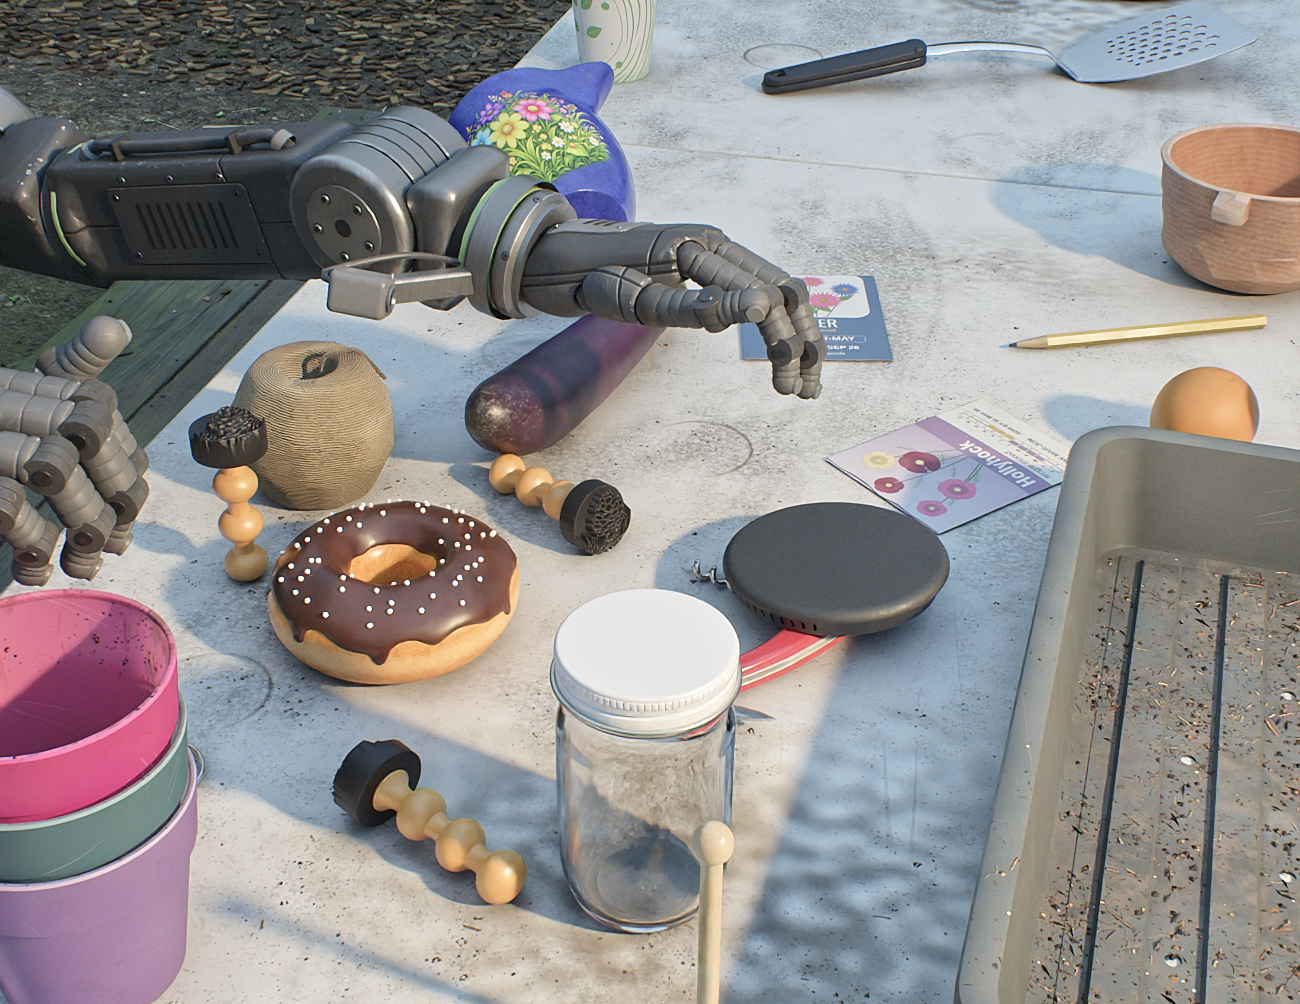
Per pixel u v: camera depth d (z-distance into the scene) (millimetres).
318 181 793
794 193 1160
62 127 914
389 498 842
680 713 550
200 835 648
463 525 748
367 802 638
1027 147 1229
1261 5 1497
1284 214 978
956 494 845
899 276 1054
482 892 610
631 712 547
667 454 879
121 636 569
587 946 603
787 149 1226
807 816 658
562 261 762
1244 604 767
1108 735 697
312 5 3915
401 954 600
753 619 762
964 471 863
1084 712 709
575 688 553
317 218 804
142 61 3596
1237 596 772
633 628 574
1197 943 606
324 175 789
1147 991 588
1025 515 833
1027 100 1308
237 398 817
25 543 508
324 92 3457
